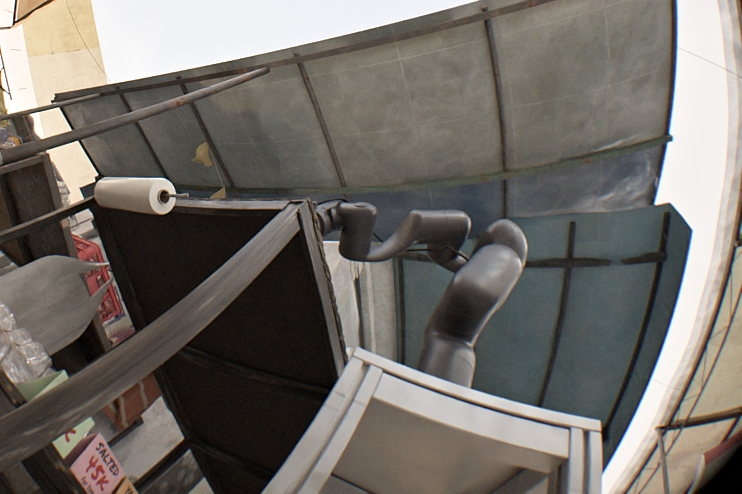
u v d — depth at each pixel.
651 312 0.769
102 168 4.269
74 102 3.360
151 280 0.804
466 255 0.632
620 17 1.110
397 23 1.906
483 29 1.641
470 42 1.682
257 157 2.800
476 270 0.410
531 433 0.115
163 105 1.679
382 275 2.648
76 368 1.371
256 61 2.546
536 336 1.399
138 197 0.617
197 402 0.729
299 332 0.521
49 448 0.185
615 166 1.253
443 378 0.286
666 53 0.970
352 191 2.391
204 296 0.340
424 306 2.183
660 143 1.012
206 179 3.272
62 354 1.404
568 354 1.160
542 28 1.403
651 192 1.102
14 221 1.769
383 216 2.352
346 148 2.346
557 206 1.534
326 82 2.276
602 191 1.315
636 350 0.743
